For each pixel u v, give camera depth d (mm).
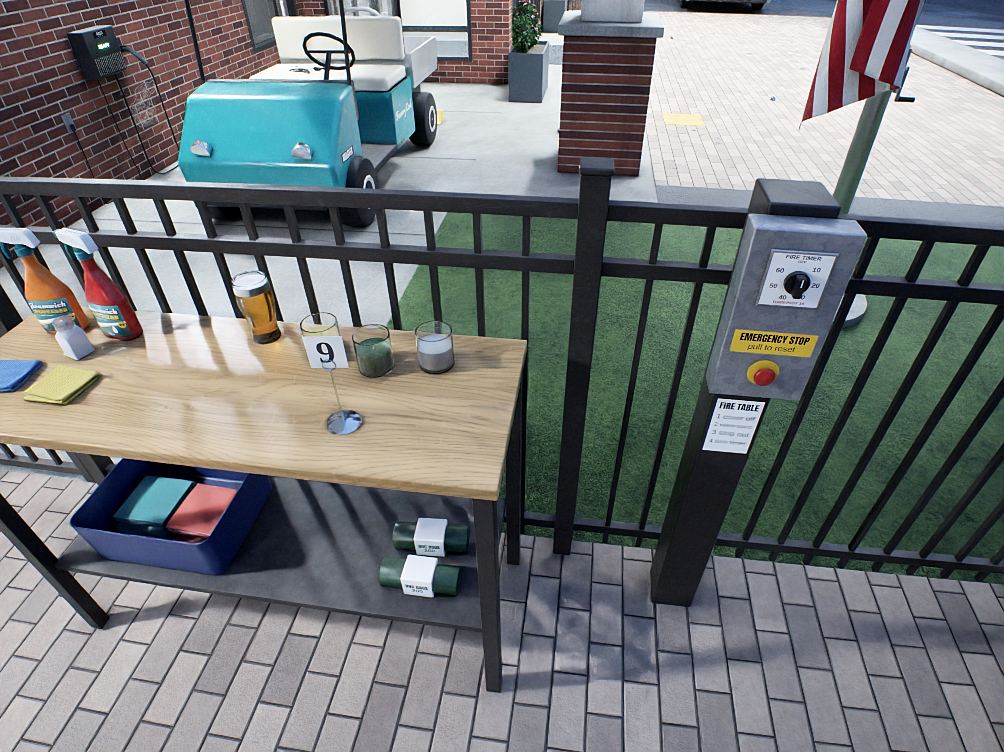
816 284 974
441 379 1247
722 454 1343
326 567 1533
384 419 1151
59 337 1274
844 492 1597
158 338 1373
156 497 1608
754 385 1131
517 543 1819
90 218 1368
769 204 965
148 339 1370
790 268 962
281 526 1636
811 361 1078
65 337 1270
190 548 1418
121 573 1515
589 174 1110
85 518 1503
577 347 1379
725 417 1270
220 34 5415
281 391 1219
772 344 1066
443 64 7048
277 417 1157
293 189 1240
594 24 3984
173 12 4772
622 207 1162
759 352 1081
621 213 1170
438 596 1468
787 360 1084
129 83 4392
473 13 6650
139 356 1318
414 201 1216
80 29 3903
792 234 929
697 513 1488
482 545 1138
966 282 1162
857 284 1194
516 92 6355
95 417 1158
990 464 1466
